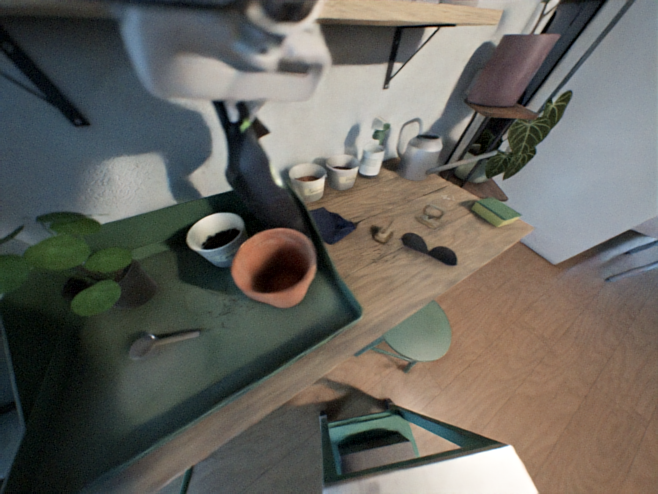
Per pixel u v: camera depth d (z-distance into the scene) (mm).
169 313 351
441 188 651
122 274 322
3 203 367
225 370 291
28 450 222
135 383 280
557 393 918
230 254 383
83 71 307
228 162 299
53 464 227
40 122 322
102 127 360
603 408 881
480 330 1113
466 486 299
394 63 544
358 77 527
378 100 609
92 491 216
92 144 369
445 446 798
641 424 845
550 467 760
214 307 359
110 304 257
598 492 719
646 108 949
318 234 387
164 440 221
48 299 302
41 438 235
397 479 304
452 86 722
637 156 1003
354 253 453
